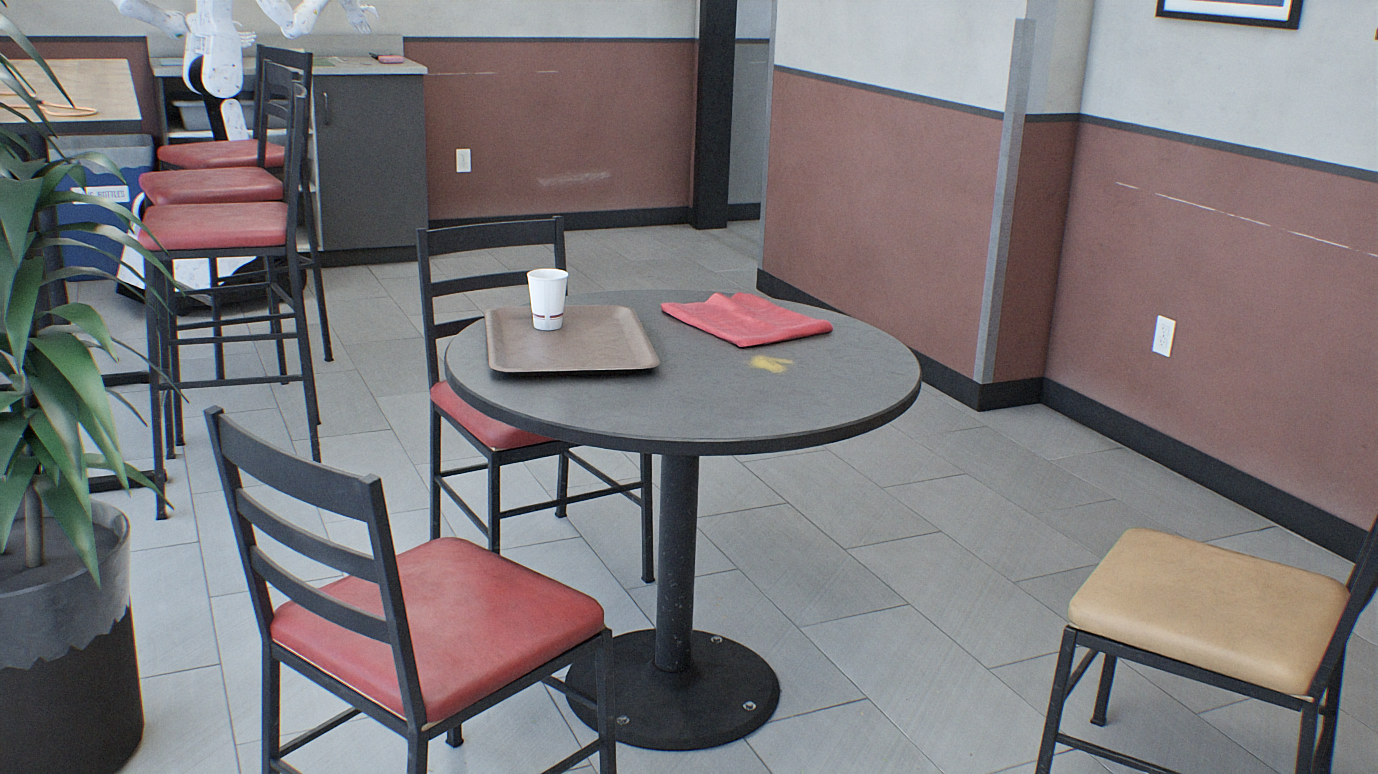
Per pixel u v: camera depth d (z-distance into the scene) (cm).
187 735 240.6
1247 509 359.5
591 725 247.5
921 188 444.4
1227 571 220.0
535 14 625.6
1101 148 398.3
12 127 279.9
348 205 568.0
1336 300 325.7
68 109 300.7
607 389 216.1
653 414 205.5
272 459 169.0
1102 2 390.8
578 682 259.7
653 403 210.4
